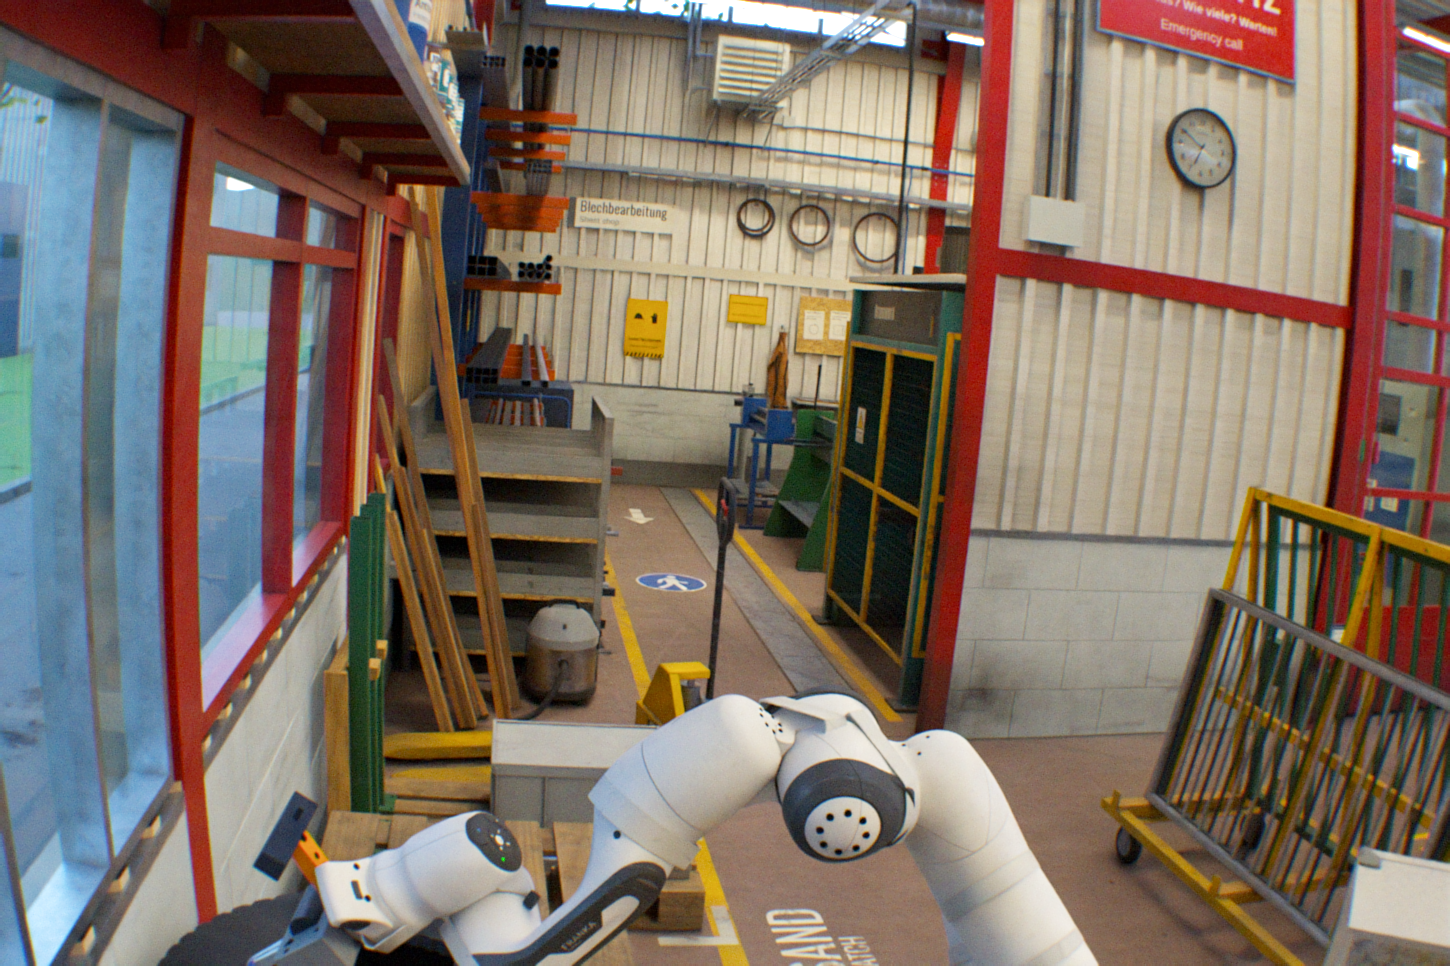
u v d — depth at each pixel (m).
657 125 11.713
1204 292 5.303
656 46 11.540
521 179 11.572
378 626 3.729
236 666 2.344
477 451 5.597
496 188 6.473
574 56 11.448
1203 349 5.388
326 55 1.963
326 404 3.824
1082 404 5.312
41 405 1.344
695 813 1.053
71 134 1.294
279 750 2.775
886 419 6.422
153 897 1.632
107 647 1.777
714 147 11.849
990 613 5.368
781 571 8.768
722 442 12.334
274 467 2.892
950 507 5.263
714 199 11.908
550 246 11.736
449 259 6.769
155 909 1.638
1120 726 5.605
